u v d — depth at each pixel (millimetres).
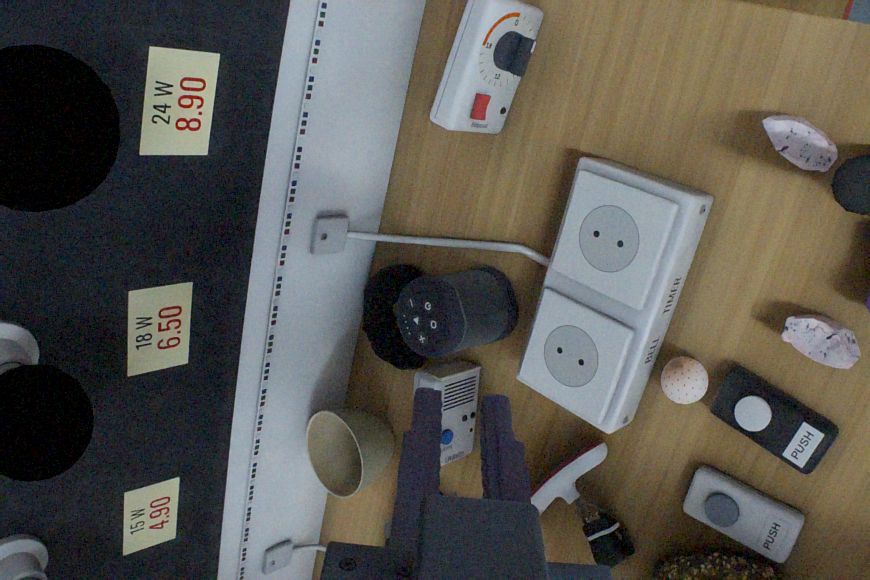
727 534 490
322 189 668
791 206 450
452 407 642
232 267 625
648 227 477
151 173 531
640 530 562
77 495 600
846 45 411
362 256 745
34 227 481
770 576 472
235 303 644
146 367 600
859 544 438
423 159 689
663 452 540
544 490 596
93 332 550
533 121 591
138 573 691
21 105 316
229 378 676
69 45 447
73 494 596
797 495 466
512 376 641
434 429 262
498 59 547
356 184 696
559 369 544
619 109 533
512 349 638
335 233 692
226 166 578
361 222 723
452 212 670
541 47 576
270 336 693
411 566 182
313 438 775
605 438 577
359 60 634
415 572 156
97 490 614
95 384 570
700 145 490
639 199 479
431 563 155
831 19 415
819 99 428
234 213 603
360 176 696
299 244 676
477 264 656
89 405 446
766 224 463
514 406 644
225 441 706
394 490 782
